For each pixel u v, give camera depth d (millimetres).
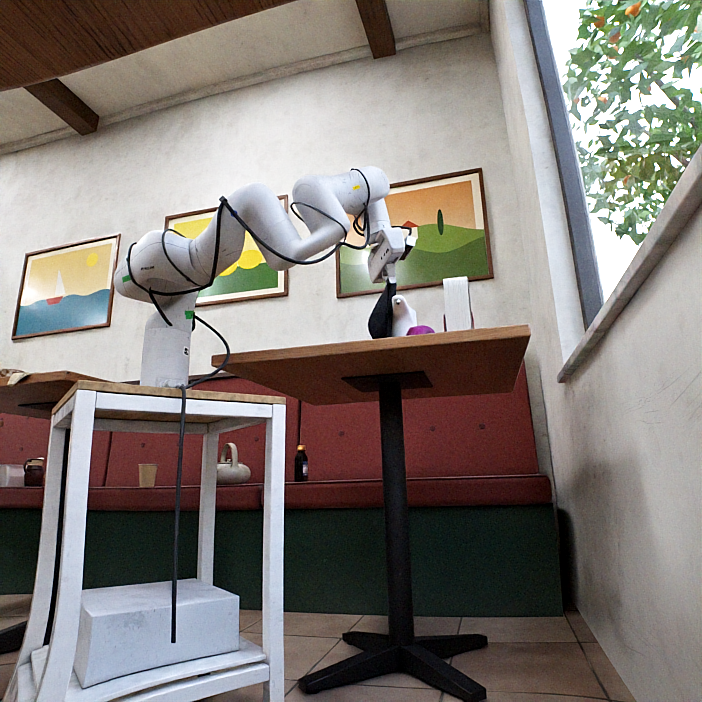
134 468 2395
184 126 3029
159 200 2925
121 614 781
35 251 3080
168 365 1002
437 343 982
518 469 1944
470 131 2503
